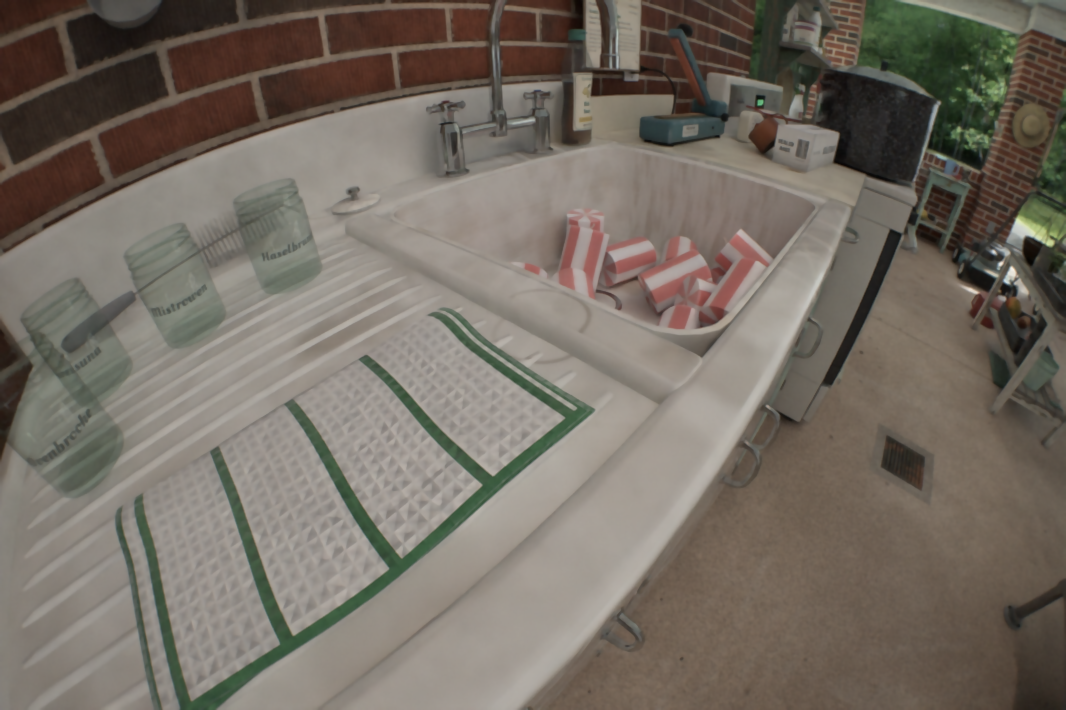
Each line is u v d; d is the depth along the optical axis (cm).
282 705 11.3
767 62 137.0
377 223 44.6
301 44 39.5
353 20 42.2
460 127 55.1
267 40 36.1
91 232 29.1
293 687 11.9
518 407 22.6
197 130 35.9
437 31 51.7
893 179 76.8
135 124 29.7
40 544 14.0
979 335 172.3
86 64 21.9
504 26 59.0
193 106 34.0
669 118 75.5
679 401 21.7
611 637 42.1
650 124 75.1
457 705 11.0
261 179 42.8
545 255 75.7
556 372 26.2
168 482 18.2
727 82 92.5
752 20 122.4
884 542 93.1
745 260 48.8
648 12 81.2
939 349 163.0
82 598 12.6
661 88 100.6
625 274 68.2
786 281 32.0
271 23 35.2
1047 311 95.3
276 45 37.3
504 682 11.7
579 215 71.2
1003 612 63.7
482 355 26.2
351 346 29.1
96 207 28.6
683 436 19.8
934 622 70.2
